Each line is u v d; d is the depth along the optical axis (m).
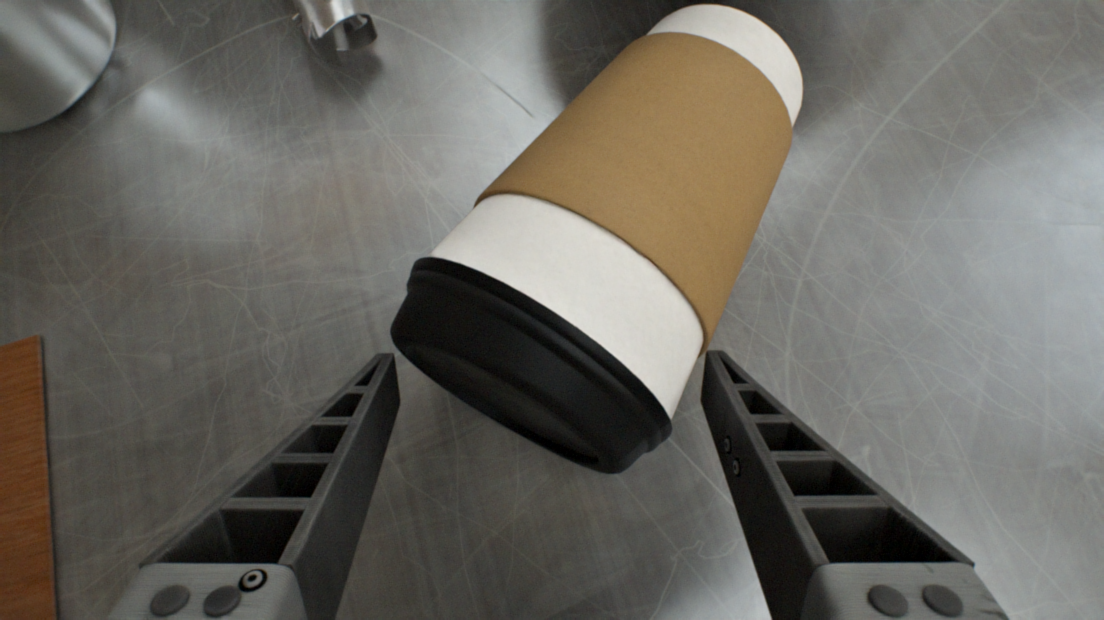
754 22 0.148
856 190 0.184
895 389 0.166
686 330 0.125
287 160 0.201
